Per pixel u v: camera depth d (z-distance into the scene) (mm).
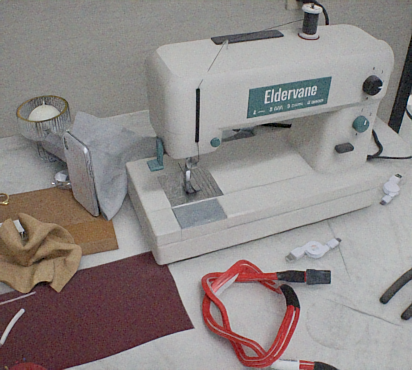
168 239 702
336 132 760
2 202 830
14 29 916
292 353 628
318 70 661
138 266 741
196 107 620
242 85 627
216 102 628
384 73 708
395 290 696
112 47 1021
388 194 884
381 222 828
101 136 969
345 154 792
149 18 1012
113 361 613
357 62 680
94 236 782
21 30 923
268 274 698
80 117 1009
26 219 714
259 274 702
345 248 779
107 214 792
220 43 682
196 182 779
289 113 686
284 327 606
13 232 676
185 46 677
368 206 859
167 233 694
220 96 625
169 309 680
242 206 738
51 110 882
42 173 910
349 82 692
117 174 873
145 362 614
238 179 788
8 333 635
